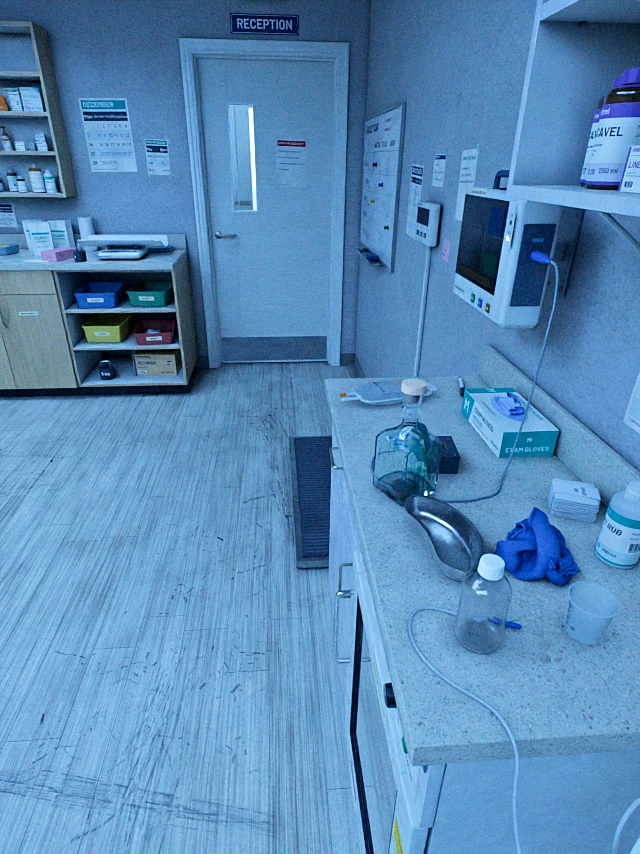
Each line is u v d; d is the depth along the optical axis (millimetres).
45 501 2552
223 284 4004
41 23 3148
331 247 3901
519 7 1316
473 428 1269
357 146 3575
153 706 1601
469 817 662
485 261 1089
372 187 3241
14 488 2650
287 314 4149
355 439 1213
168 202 3646
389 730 794
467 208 1184
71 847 1274
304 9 3211
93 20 3160
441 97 1933
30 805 1356
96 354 3925
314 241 3910
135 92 3340
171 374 3747
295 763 1454
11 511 2477
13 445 3046
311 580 2086
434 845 687
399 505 982
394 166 2639
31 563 2161
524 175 810
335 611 1174
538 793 648
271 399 3665
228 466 2857
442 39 1906
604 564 843
